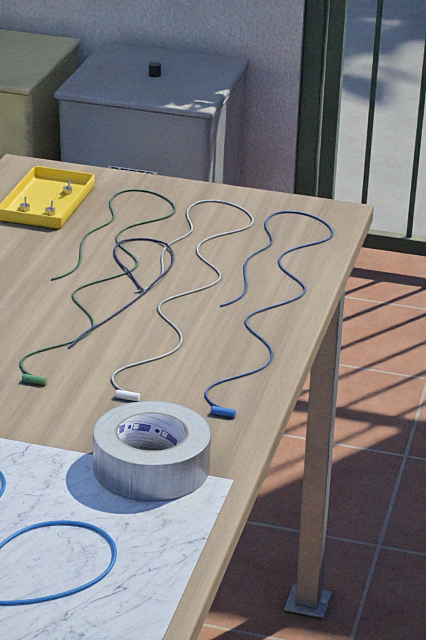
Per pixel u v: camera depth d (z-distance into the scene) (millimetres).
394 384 3426
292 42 3617
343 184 4288
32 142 3516
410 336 3602
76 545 1712
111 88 3448
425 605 2804
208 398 1964
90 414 1932
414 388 3415
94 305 2161
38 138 3547
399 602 2809
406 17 5448
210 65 3580
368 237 3838
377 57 3627
